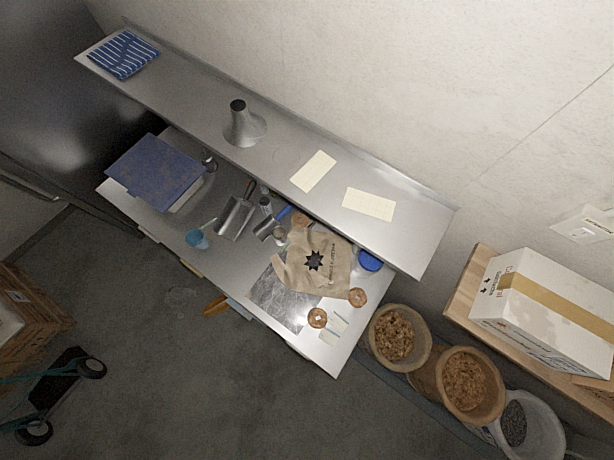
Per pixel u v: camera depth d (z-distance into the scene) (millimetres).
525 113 457
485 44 415
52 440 1668
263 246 1252
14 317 1576
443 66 476
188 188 1249
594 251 590
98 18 1148
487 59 429
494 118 494
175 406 1749
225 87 910
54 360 1838
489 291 685
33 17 918
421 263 684
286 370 1842
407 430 1723
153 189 1228
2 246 1962
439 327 1722
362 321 1132
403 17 453
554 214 577
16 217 1934
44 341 1763
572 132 438
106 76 919
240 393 1784
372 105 638
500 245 758
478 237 788
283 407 1758
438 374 1277
